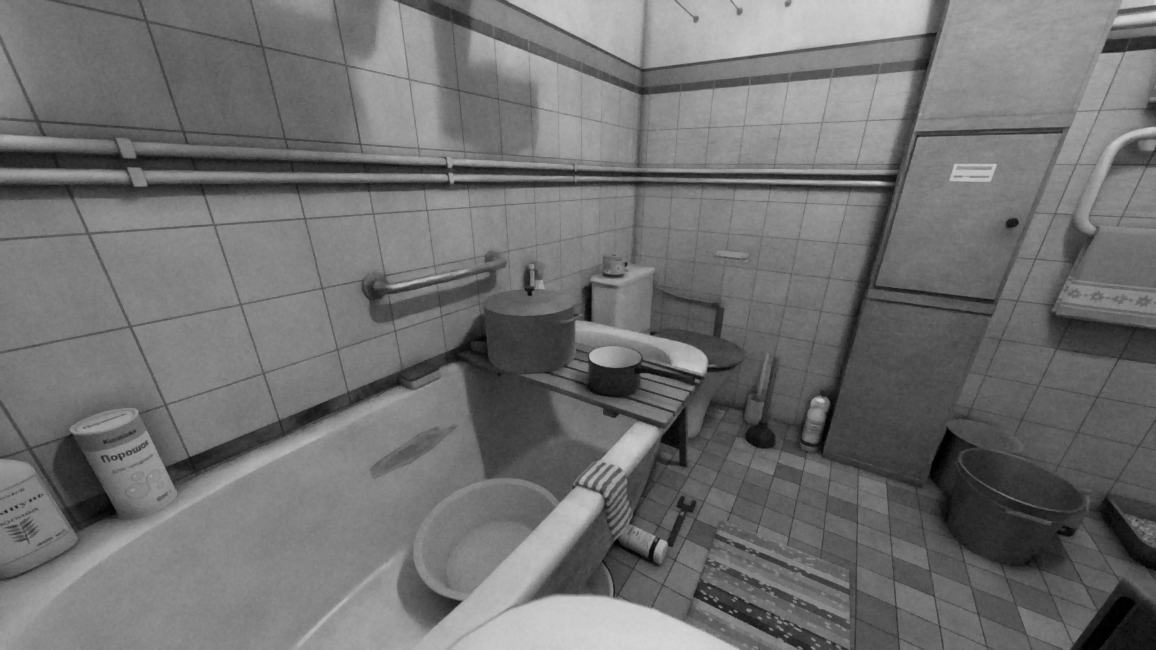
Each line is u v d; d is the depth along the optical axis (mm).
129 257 650
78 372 631
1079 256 1312
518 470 1423
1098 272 1272
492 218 1286
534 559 616
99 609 601
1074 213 1274
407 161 984
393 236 1020
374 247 984
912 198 1353
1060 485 1293
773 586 1217
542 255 1538
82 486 660
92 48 578
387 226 1001
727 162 1807
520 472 1415
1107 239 1241
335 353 959
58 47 555
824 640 1077
